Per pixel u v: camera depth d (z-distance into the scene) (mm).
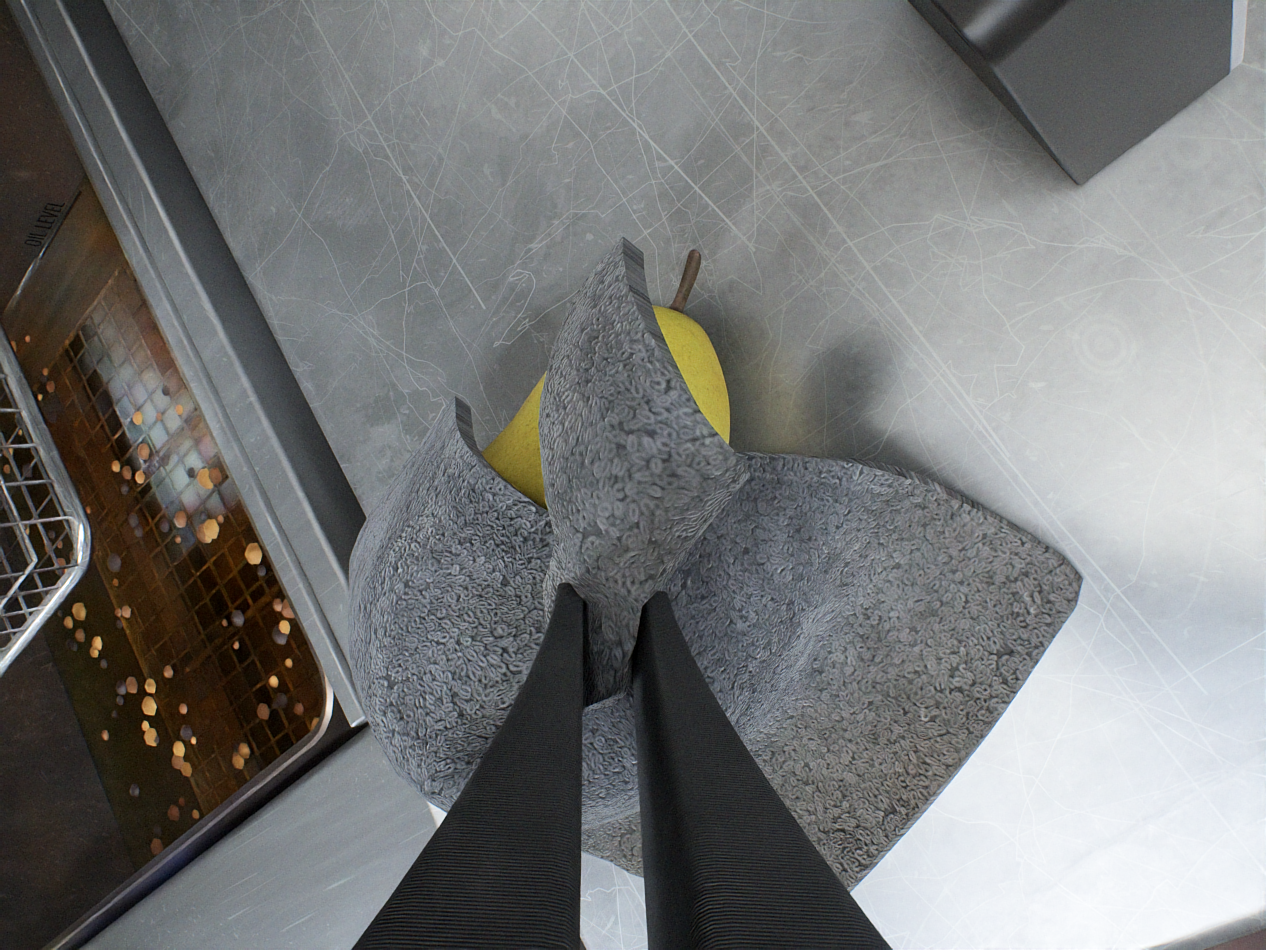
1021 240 160
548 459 121
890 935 179
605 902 214
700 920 69
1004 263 162
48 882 483
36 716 526
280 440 276
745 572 148
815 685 176
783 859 76
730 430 191
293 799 277
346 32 244
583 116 206
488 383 225
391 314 241
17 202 499
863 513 161
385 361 243
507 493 146
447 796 134
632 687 127
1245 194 143
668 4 193
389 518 167
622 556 116
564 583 126
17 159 477
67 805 510
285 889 279
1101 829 158
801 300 181
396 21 234
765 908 70
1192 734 150
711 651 143
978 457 166
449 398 231
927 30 166
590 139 205
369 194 242
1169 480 150
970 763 169
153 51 289
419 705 142
